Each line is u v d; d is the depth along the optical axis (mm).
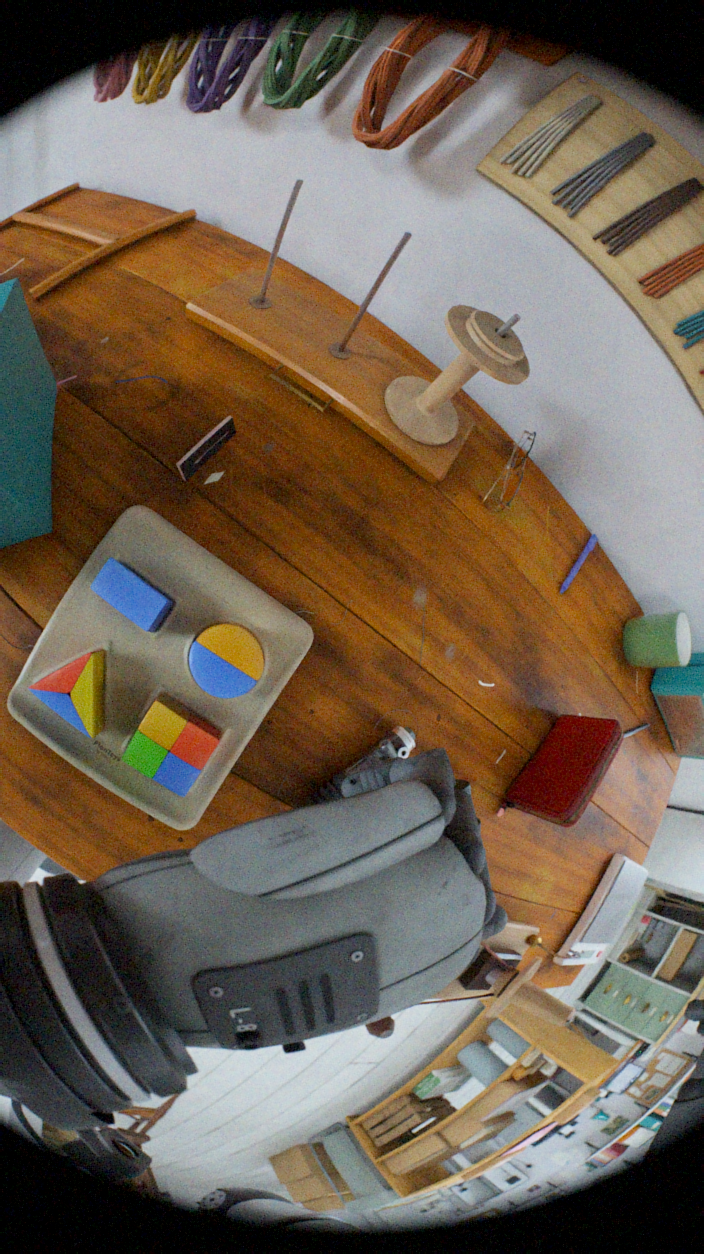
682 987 949
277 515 294
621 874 404
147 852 226
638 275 165
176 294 272
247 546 283
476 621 358
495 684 360
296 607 293
